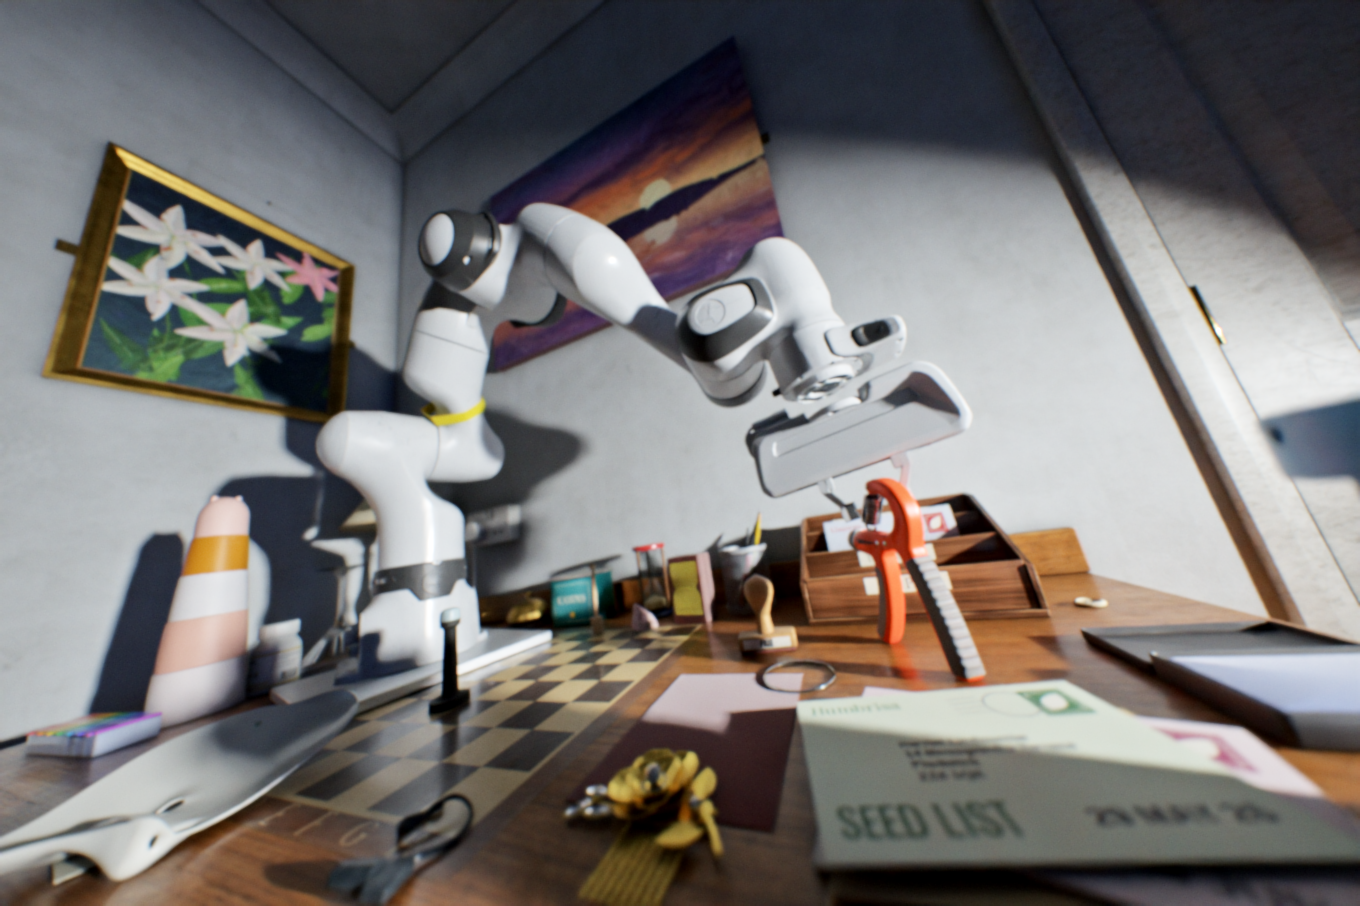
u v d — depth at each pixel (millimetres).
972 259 583
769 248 380
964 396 559
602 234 444
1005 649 288
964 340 570
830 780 162
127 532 680
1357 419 94
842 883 123
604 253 443
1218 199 483
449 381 556
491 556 893
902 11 696
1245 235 467
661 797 179
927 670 274
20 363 622
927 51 665
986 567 364
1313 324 433
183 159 855
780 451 371
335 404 1014
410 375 541
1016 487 517
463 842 177
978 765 157
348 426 493
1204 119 501
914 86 664
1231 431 435
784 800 171
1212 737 156
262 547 833
